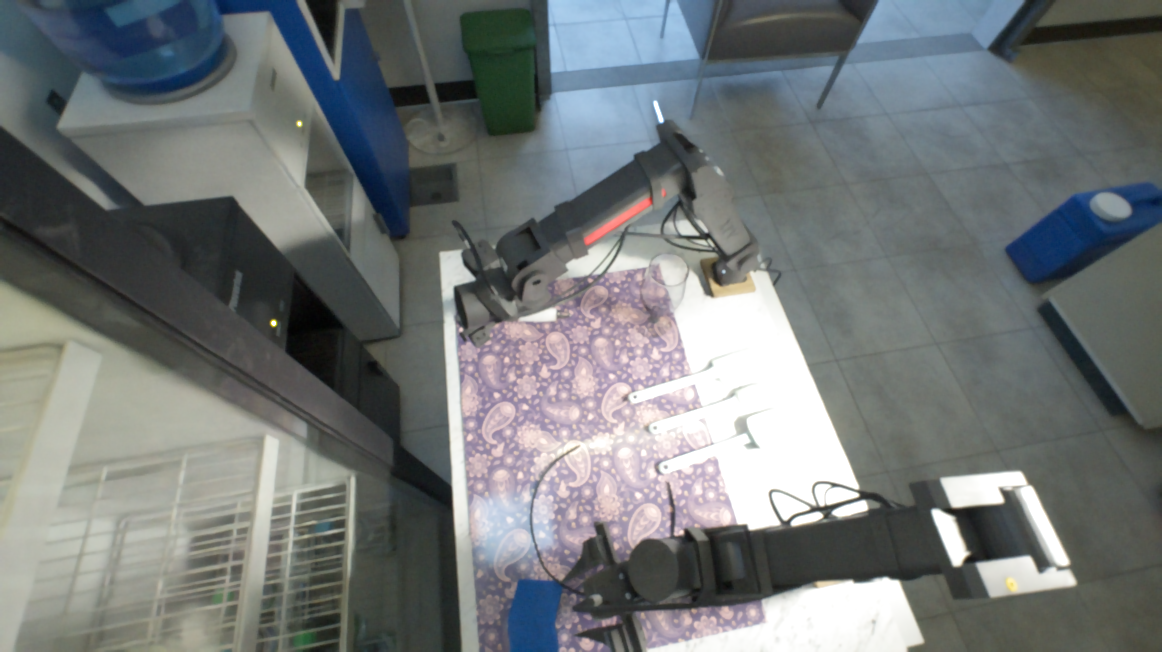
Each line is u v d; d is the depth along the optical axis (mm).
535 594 696
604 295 963
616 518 771
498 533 757
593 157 2237
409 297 1869
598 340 916
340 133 1492
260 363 493
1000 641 1387
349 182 1439
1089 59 2672
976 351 1818
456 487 789
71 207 309
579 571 661
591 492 789
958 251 2034
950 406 1714
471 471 799
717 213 695
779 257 1998
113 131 913
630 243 1026
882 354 1803
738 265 867
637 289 971
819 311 1883
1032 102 2492
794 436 825
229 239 801
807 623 712
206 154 989
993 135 2370
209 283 744
